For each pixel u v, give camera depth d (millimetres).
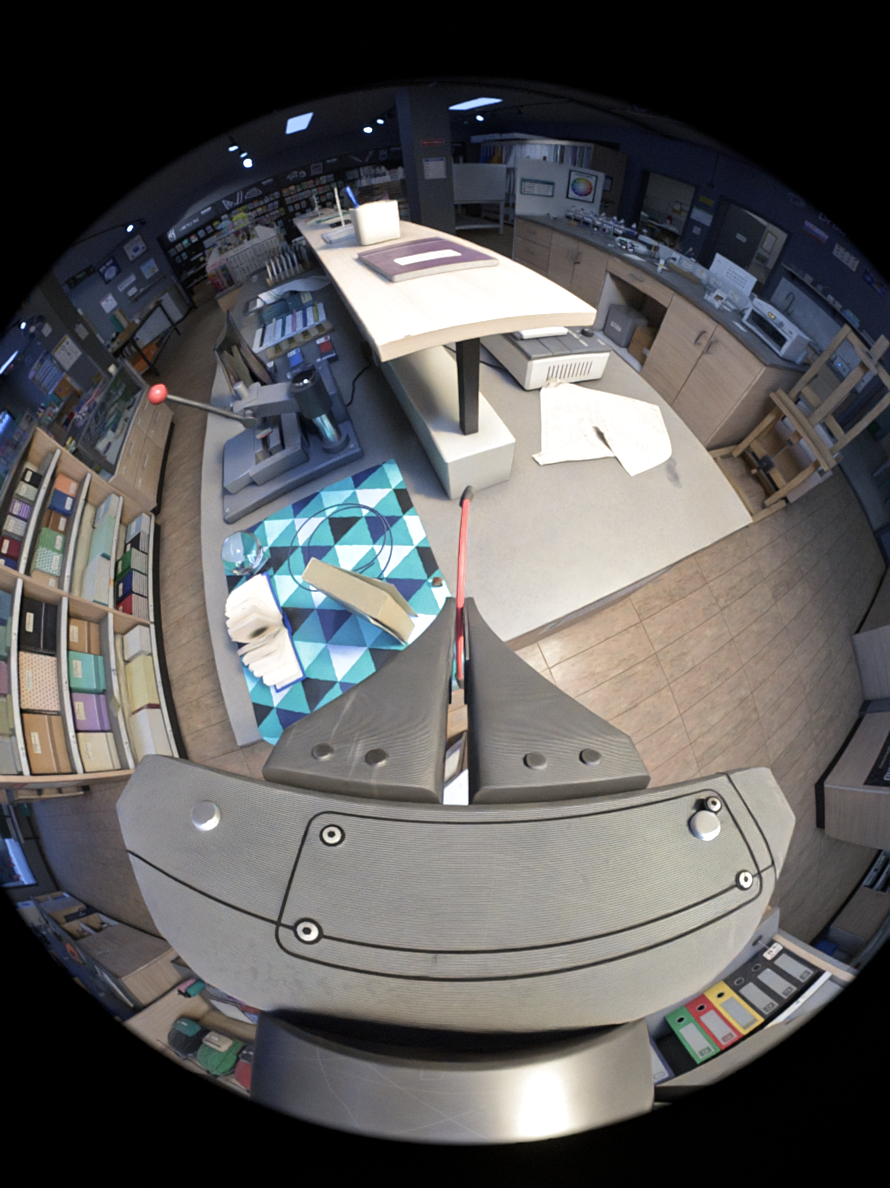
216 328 2506
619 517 566
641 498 576
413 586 542
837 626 1354
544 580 540
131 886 976
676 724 1299
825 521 1561
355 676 505
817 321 893
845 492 1655
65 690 628
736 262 1458
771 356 812
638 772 55
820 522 1557
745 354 903
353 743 62
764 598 1427
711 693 1323
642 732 1301
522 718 72
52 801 1051
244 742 483
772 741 1227
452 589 540
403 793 55
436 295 244
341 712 72
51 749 469
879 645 1018
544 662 1393
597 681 1366
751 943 346
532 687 85
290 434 562
